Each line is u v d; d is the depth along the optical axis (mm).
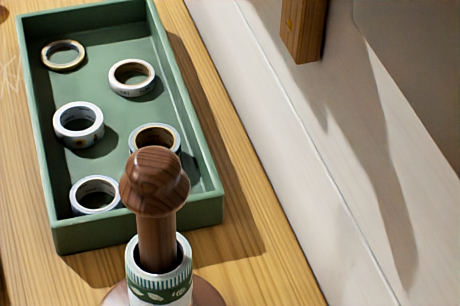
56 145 672
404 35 171
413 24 166
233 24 668
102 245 607
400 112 410
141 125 689
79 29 768
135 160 435
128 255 495
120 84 708
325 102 508
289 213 630
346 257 529
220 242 616
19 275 592
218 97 723
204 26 762
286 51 557
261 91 633
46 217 629
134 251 501
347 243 522
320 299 584
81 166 657
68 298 580
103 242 605
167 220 459
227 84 727
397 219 441
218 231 623
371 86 437
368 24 187
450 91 158
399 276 453
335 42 472
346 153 492
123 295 563
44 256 604
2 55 756
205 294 565
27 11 802
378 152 447
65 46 756
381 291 483
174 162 437
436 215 395
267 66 605
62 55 748
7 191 645
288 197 624
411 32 168
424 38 163
